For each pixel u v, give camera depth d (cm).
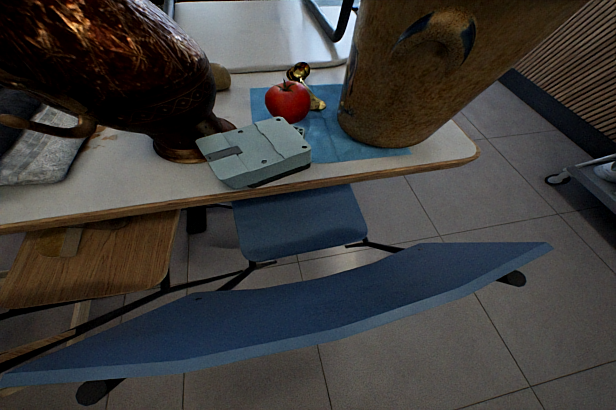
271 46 32.6
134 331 14.0
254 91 28.1
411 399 63.9
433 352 70.2
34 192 19.1
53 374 9.7
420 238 91.1
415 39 10.8
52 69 9.7
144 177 20.4
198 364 10.1
